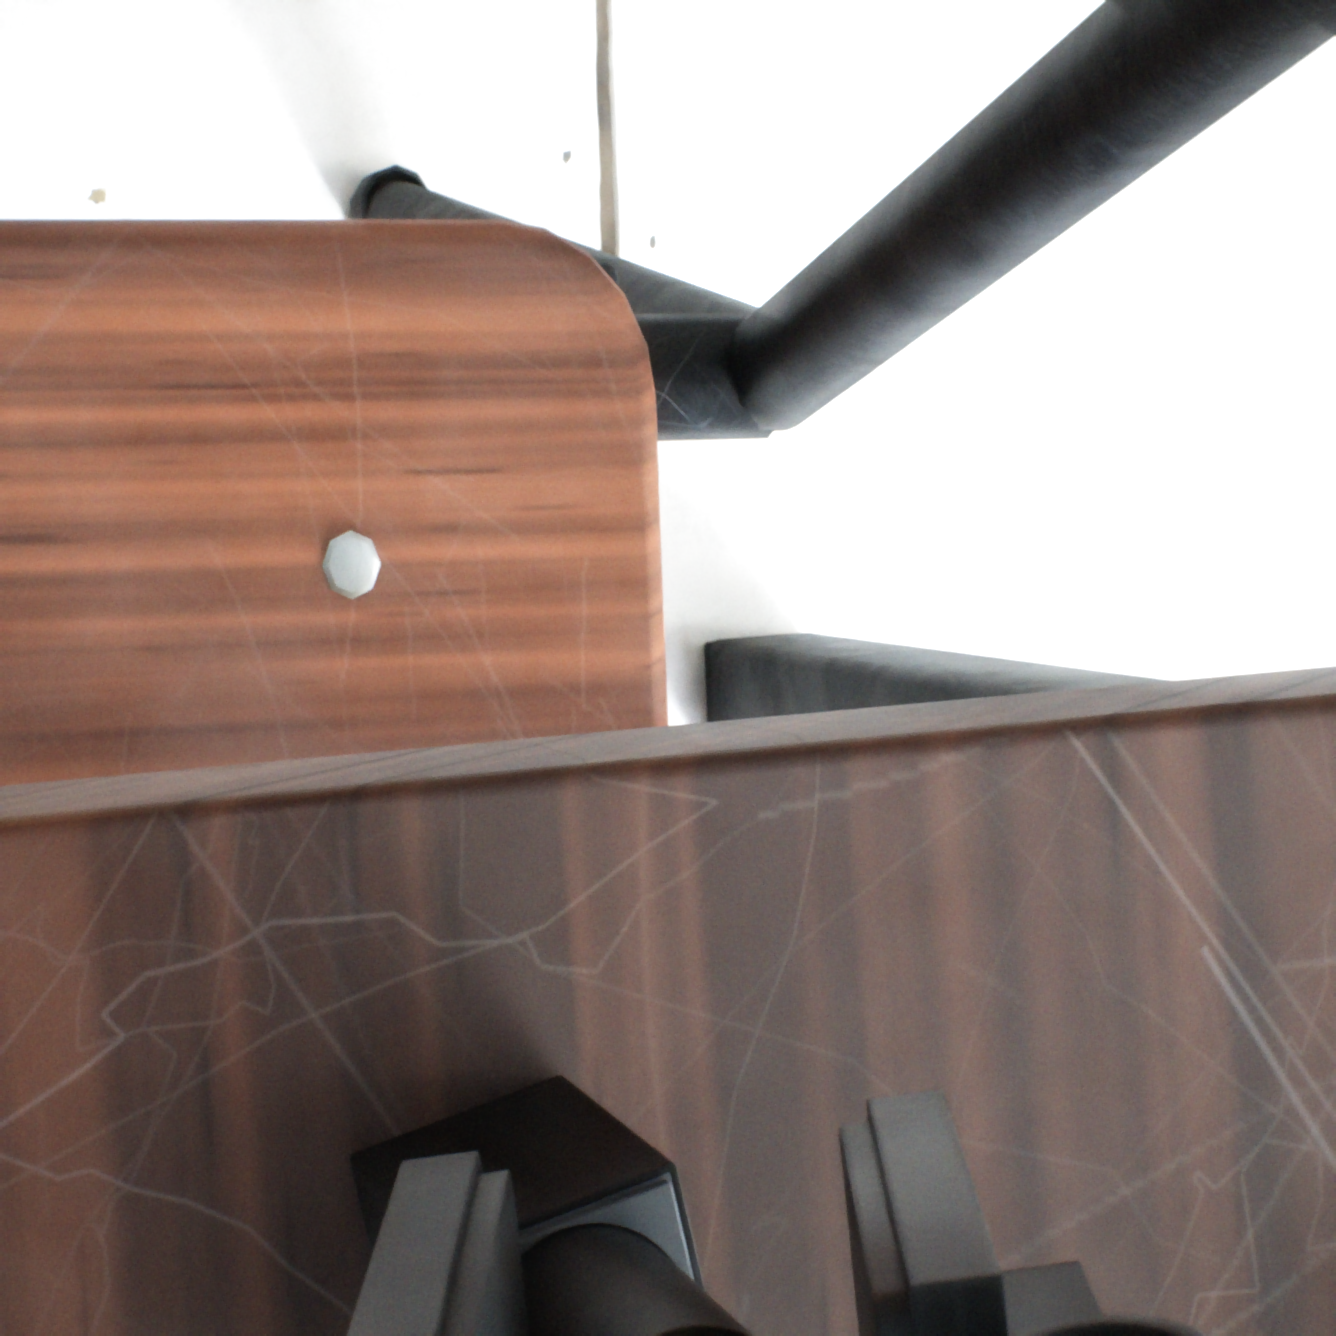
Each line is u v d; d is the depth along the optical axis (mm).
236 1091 244
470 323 549
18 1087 240
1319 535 1102
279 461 540
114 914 241
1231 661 1094
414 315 546
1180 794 267
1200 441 1087
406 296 545
